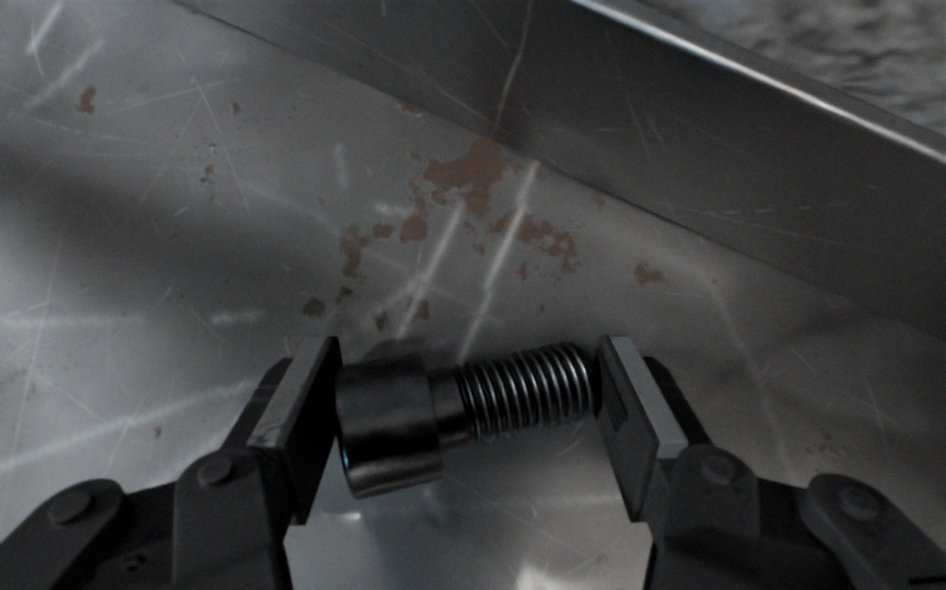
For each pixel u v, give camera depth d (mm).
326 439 105
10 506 118
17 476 119
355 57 124
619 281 132
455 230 132
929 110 89
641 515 92
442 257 131
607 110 100
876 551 64
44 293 125
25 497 119
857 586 63
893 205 90
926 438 130
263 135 133
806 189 96
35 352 123
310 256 129
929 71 82
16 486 119
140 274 127
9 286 125
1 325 124
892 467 129
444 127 136
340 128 135
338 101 136
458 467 124
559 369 110
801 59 90
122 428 122
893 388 132
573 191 135
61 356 123
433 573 120
